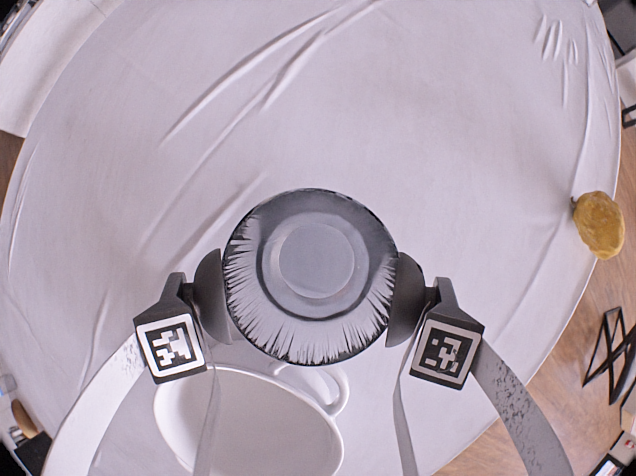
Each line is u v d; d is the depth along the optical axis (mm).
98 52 203
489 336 195
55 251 197
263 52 199
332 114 199
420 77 200
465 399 194
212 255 96
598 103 201
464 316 70
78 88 201
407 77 200
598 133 200
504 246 197
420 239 197
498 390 51
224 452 157
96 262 197
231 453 160
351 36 201
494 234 197
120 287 196
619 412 904
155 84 200
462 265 197
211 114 199
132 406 193
